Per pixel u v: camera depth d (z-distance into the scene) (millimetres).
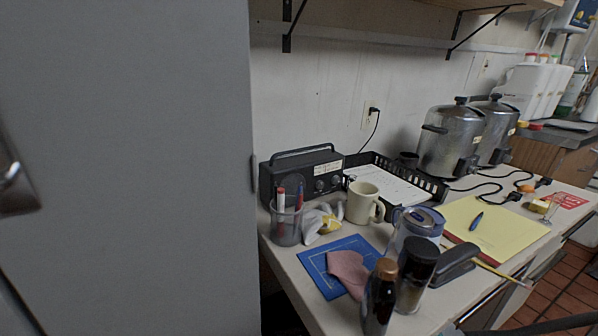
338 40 781
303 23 705
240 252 420
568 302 1330
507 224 688
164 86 269
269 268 992
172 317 404
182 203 333
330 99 857
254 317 511
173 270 369
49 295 297
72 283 304
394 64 939
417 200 768
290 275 509
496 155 998
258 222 665
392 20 853
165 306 388
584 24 1348
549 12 1306
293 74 752
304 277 506
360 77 883
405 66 972
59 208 266
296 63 743
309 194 749
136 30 239
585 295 1375
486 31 1137
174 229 343
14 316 287
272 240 594
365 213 653
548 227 696
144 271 346
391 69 941
